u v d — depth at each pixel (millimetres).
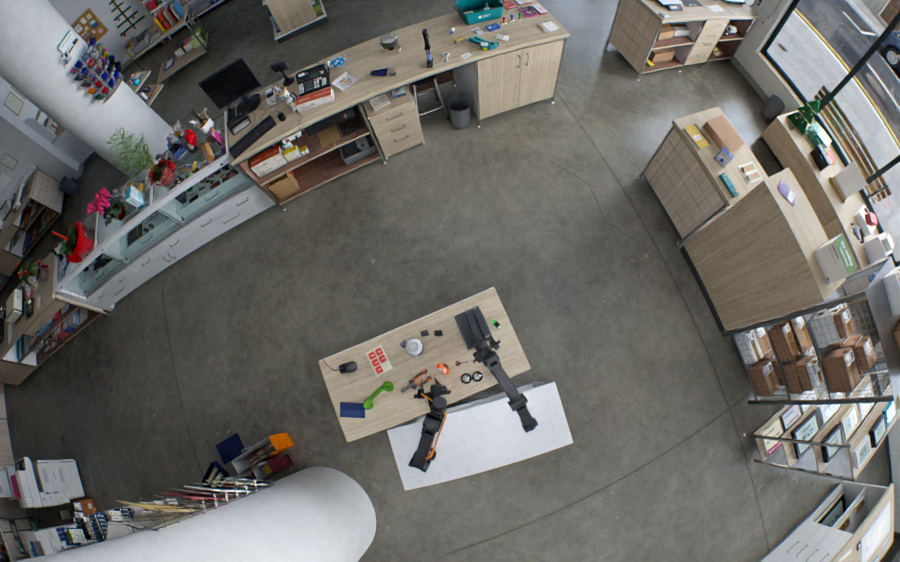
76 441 2853
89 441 2856
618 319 2955
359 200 3381
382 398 1986
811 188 2849
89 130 2488
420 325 2082
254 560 1203
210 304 3210
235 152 2494
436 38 2690
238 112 2610
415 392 1986
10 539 1611
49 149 3186
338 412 1976
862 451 1294
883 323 1180
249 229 3392
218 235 3320
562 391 2837
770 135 3163
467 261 3162
